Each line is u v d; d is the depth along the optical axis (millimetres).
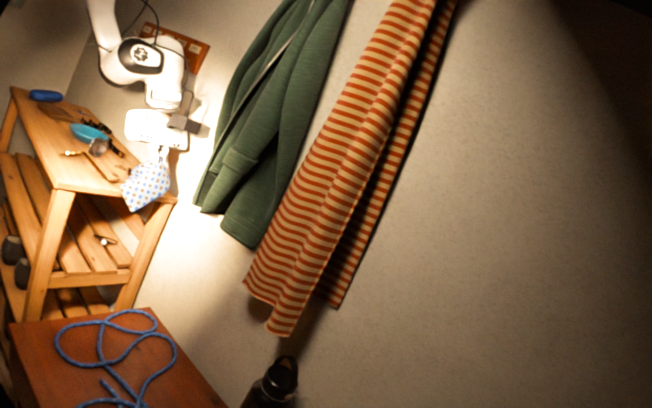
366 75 593
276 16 707
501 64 568
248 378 753
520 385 495
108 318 789
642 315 425
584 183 487
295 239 655
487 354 526
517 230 528
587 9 503
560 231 497
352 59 718
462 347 546
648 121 448
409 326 594
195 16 1026
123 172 881
